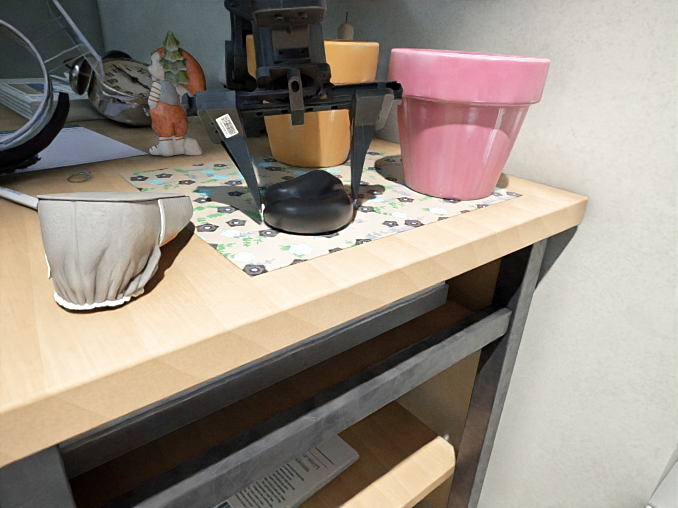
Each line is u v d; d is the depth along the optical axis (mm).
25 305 250
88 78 698
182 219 310
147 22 1271
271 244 335
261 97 362
